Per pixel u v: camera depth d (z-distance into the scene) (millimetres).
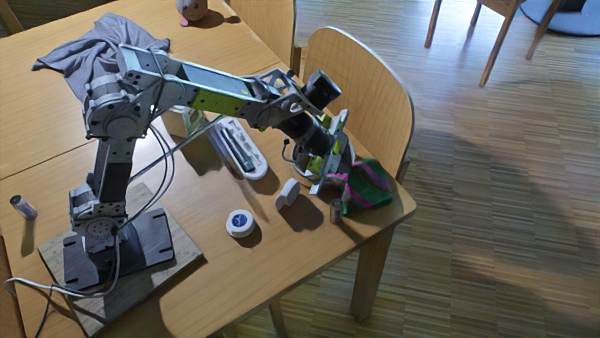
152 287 835
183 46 1309
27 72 1256
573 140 2002
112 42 1302
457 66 2338
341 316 1541
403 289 1594
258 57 1267
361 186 935
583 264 1633
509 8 1879
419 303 1561
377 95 1064
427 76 2296
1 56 1305
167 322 805
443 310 1543
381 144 1103
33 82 1228
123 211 750
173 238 899
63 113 1149
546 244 1688
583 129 2040
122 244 809
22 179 1019
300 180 980
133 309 822
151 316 813
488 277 1613
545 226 1735
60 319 814
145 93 594
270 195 971
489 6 1963
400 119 995
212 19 1390
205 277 857
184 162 1036
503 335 1486
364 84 1096
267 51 1283
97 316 804
